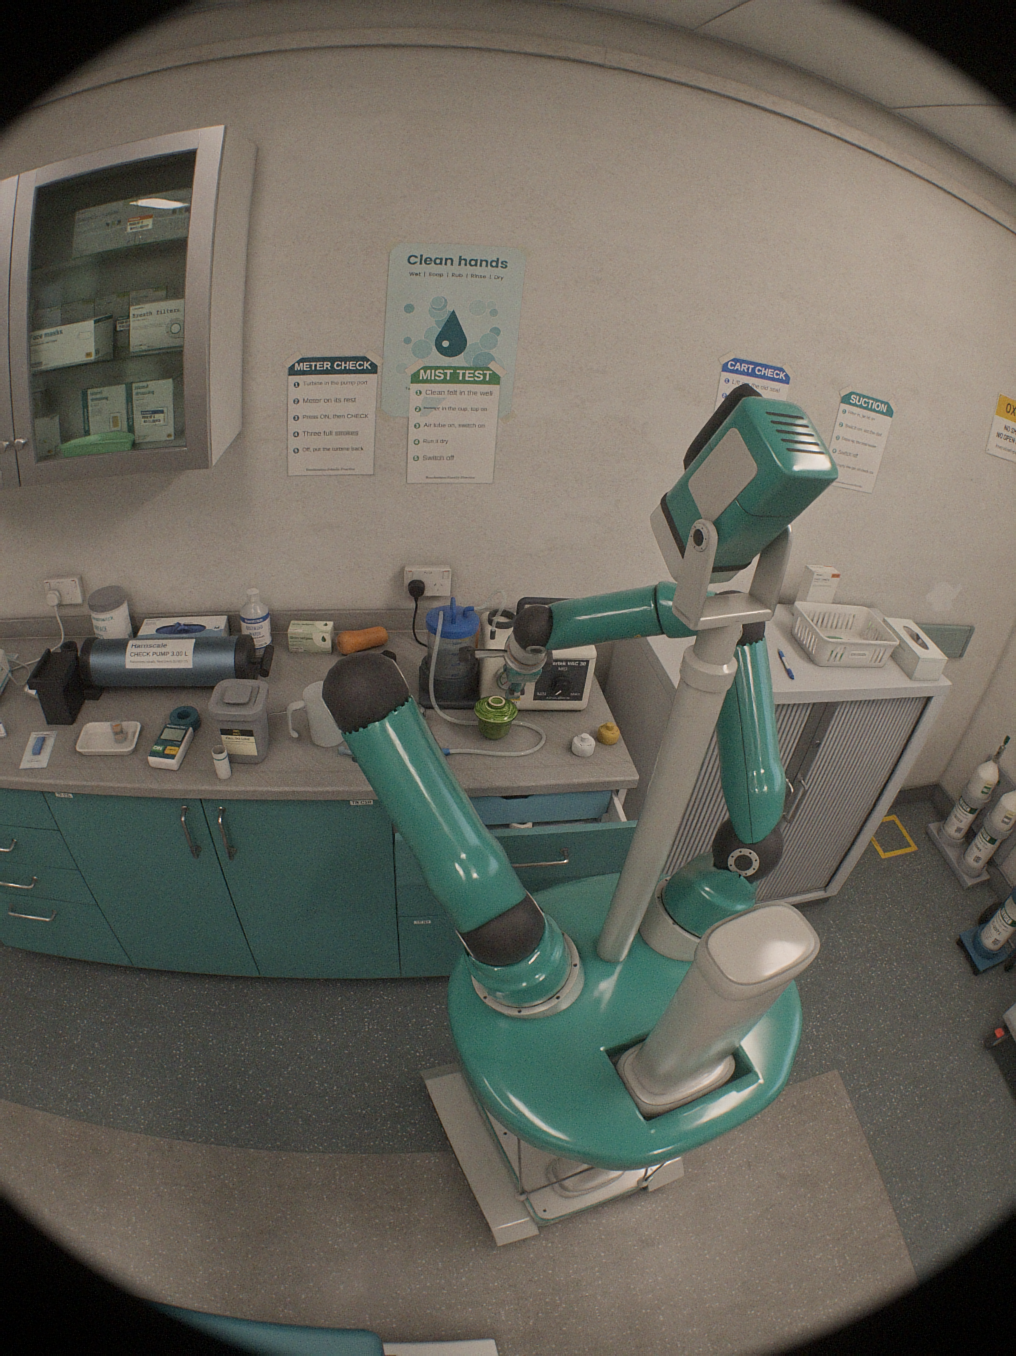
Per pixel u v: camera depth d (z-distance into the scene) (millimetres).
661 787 769
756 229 1328
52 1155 1077
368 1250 1121
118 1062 1423
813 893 2168
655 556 1816
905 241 1351
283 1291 956
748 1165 1385
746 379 1560
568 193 1242
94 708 1386
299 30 876
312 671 1608
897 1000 1846
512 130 1133
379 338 1381
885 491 1805
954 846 2429
